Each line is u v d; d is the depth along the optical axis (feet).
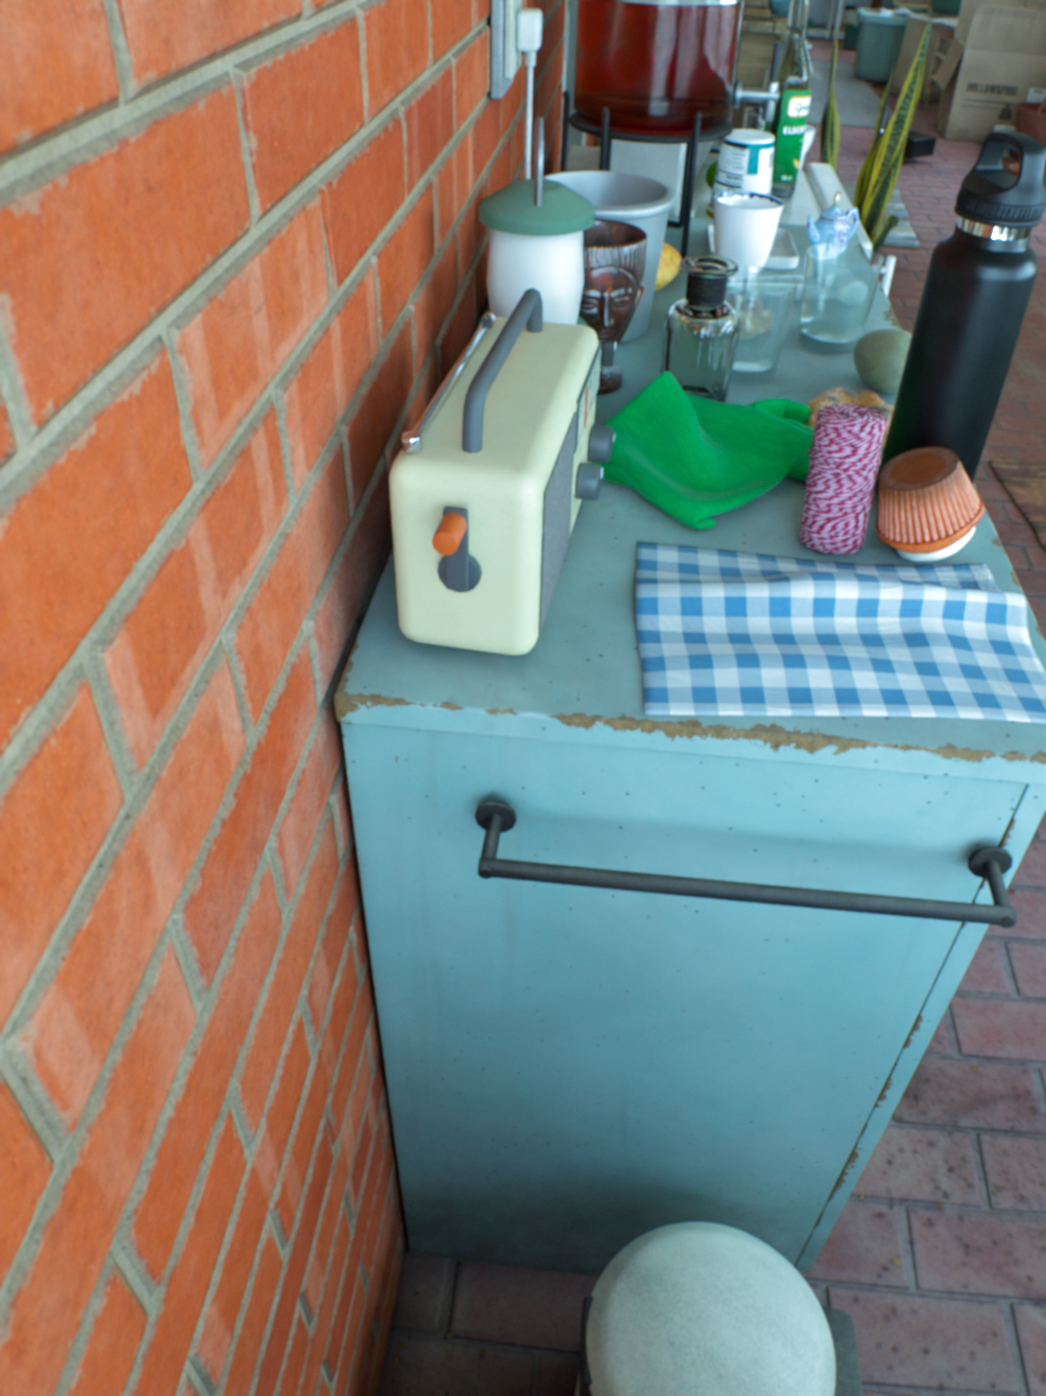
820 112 20.633
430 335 2.852
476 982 2.720
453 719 2.093
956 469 2.344
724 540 2.574
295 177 1.624
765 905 2.399
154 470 1.227
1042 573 7.688
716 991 2.631
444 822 2.339
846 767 2.061
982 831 2.175
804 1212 3.363
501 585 2.030
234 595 1.533
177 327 1.262
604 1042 2.836
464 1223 3.695
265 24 1.426
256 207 1.483
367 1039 2.872
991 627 2.293
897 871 2.280
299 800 1.975
